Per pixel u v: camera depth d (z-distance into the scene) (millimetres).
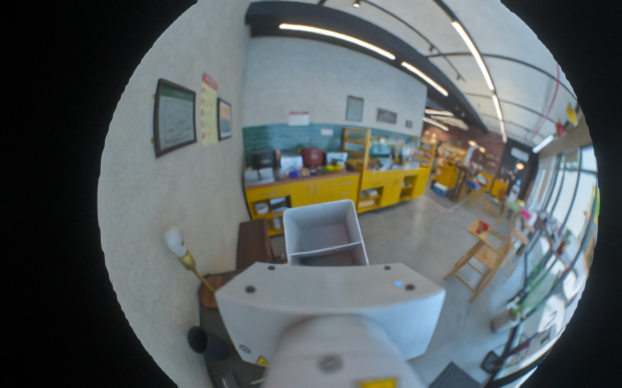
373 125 2611
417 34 892
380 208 2984
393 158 3292
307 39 1256
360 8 599
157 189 166
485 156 4926
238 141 1366
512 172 3817
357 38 993
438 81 1828
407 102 2715
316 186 1828
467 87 1841
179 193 288
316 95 1855
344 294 72
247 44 842
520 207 2606
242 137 1645
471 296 1185
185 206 323
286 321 52
